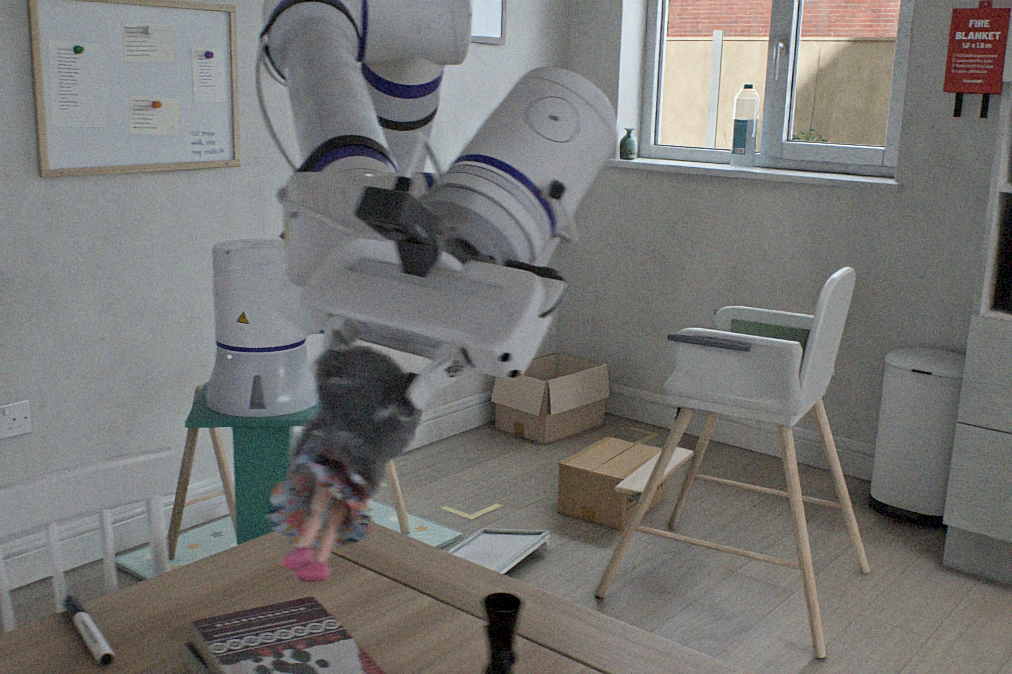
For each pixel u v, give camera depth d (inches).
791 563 99.68
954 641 102.02
